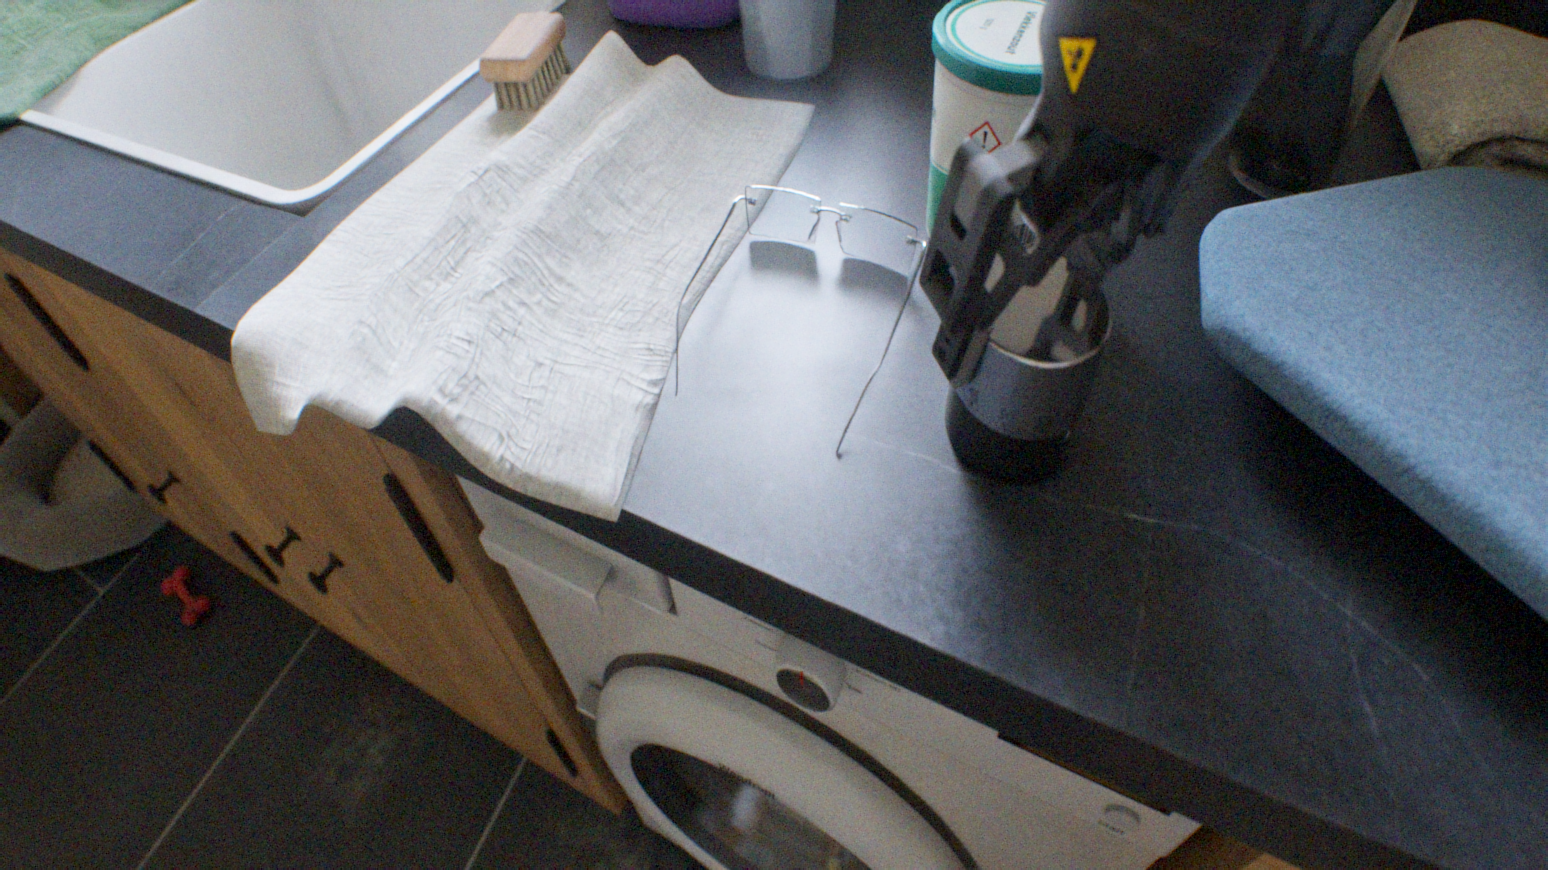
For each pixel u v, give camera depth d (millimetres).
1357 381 283
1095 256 305
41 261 549
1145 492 320
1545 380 278
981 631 284
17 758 1223
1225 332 316
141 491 1356
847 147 517
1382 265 327
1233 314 314
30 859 1116
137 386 790
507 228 440
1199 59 183
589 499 331
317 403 342
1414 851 226
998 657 277
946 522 316
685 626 506
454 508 561
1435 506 258
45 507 1419
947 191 234
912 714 428
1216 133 203
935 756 460
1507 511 242
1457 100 445
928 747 456
